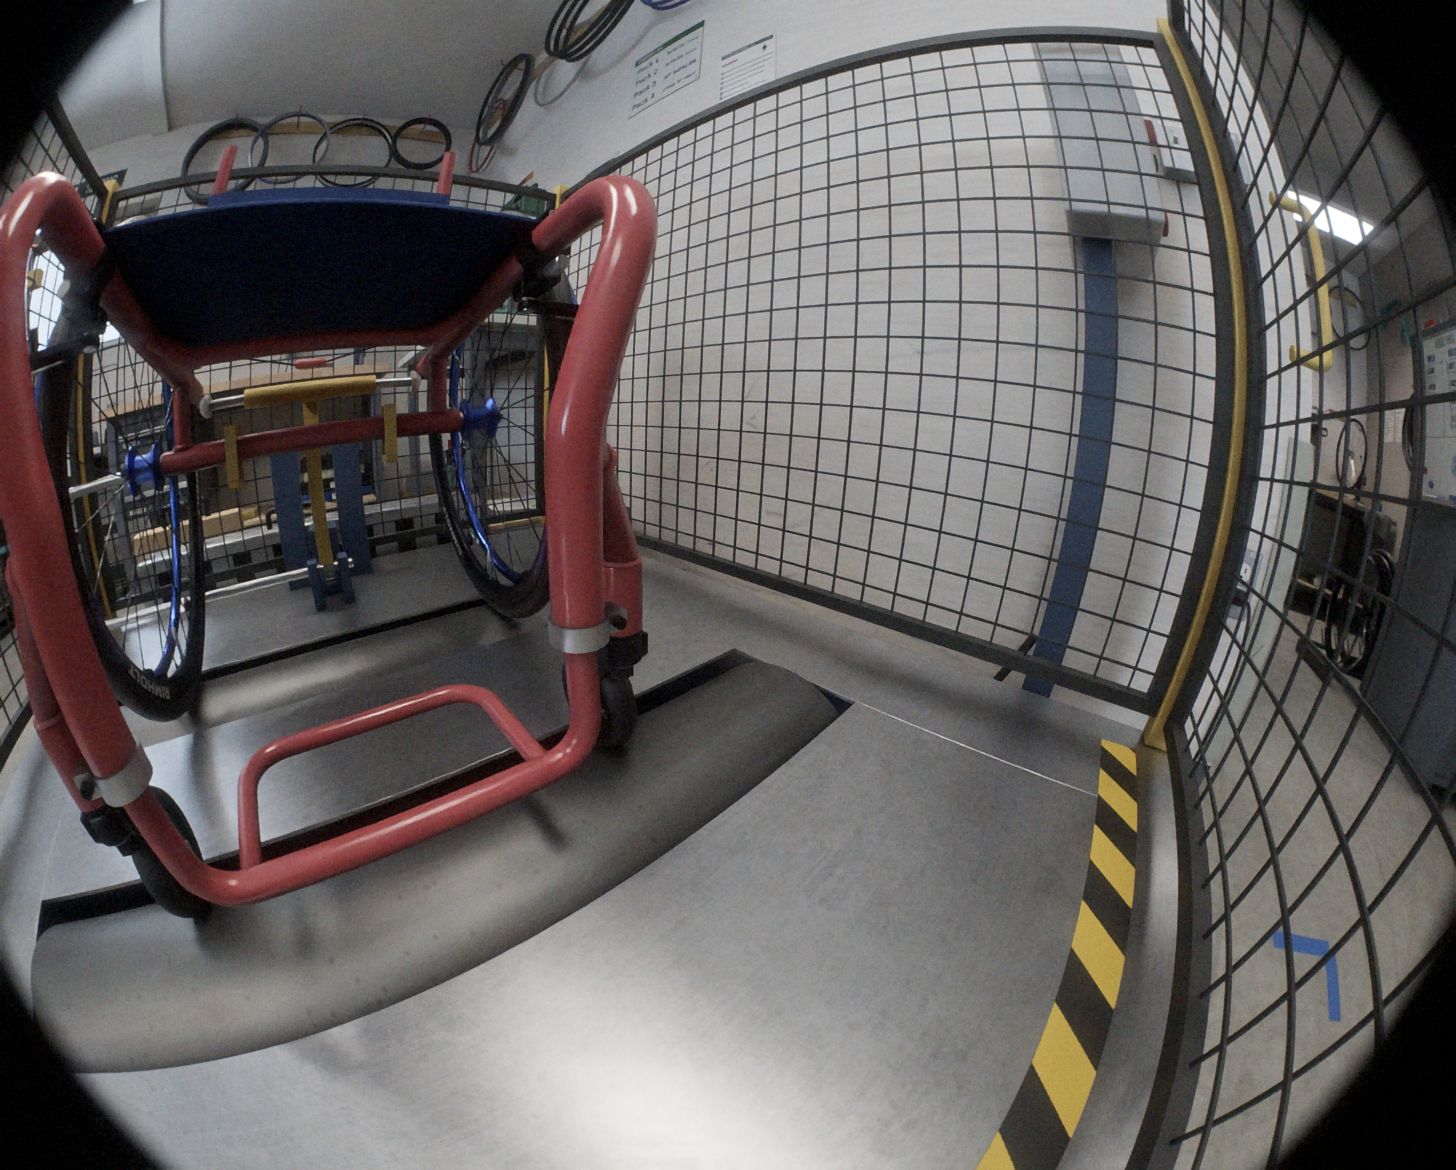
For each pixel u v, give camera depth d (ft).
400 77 4.011
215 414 4.962
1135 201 0.939
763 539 3.829
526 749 0.928
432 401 1.764
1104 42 0.567
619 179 0.706
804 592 2.383
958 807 1.152
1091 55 0.683
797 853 1.036
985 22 1.301
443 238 0.929
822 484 3.345
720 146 3.122
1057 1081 0.342
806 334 3.135
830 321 2.980
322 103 3.623
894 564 3.082
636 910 0.857
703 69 2.925
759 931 0.818
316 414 1.668
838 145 2.473
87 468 1.020
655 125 3.521
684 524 4.439
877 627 3.266
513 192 2.894
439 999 0.550
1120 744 1.313
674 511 4.498
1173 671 1.201
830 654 2.079
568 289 1.285
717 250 3.464
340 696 1.434
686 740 1.424
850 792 1.247
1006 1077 0.396
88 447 0.994
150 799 0.280
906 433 2.821
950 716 1.600
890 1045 0.531
